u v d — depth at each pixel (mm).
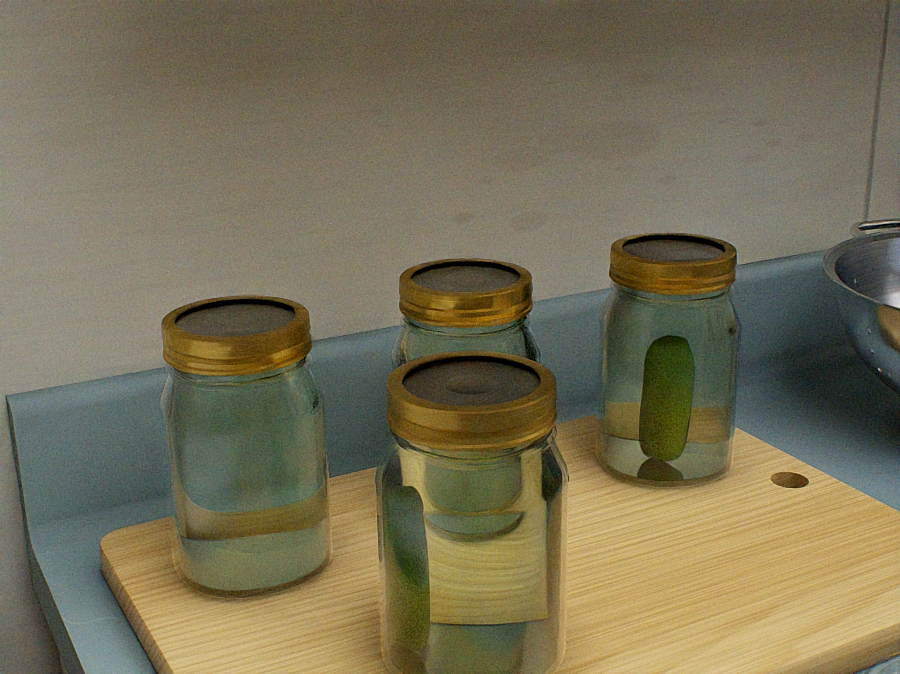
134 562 652
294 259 760
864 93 938
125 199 702
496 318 642
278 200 744
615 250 711
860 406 888
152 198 709
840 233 969
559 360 854
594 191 849
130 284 717
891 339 755
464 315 637
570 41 806
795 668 562
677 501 709
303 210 754
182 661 567
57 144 676
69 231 692
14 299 689
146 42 682
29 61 657
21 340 698
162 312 731
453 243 809
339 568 643
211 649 575
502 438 496
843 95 929
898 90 953
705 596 613
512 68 792
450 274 679
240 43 706
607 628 587
